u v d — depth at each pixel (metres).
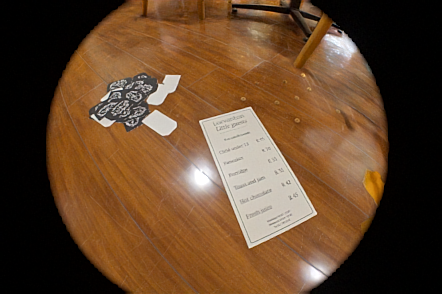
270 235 0.254
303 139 0.360
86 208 0.272
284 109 0.411
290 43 0.629
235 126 0.377
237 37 0.642
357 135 0.369
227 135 0.363
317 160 0.331
